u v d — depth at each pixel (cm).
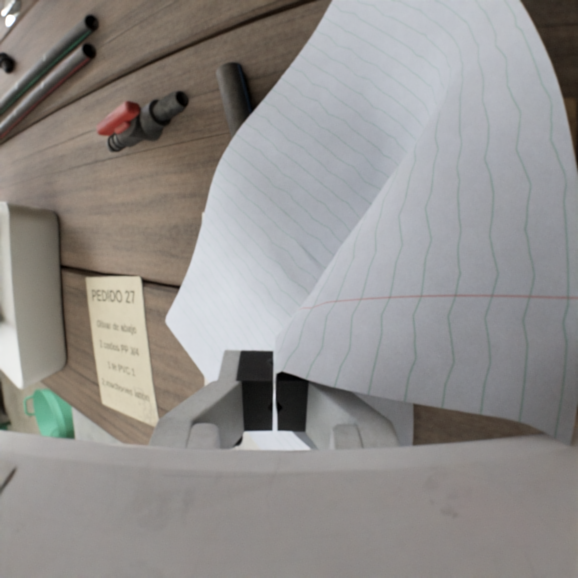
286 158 19.6
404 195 9.9
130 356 32.3
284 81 19.7
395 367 7.8
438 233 8.6
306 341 9.5
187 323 27.2
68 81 35.5
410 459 6.2
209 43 23.4
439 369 7.4
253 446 24.9
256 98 21.6
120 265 31.9
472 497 5.4
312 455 6.4
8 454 5.7
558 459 5.9
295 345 9.7
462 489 5.5
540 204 7.3
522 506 5.1
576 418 13.8
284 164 19.6
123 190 30.6
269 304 20.5
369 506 5.3
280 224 19.7
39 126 40.7
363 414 8.3
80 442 6.3
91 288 35.3
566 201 6.9
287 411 10.1
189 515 5.1
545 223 7.1
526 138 7.7
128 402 33.6
